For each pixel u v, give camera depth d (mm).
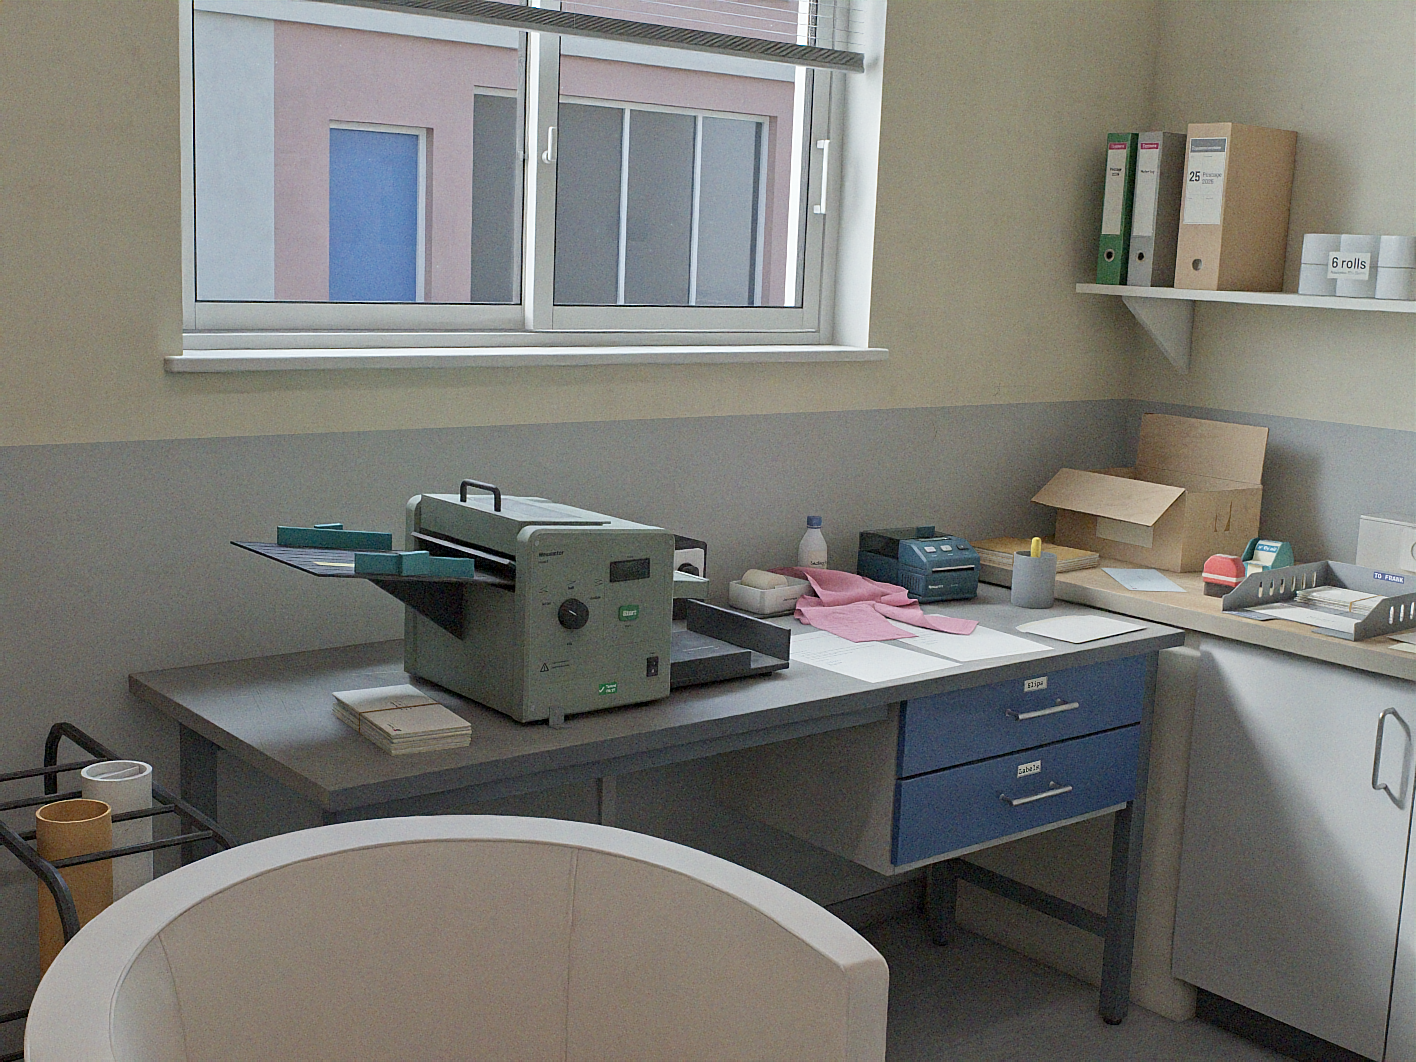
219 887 1707
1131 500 3459
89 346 2414
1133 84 3773
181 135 2590
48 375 2384
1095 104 3703
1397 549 3338
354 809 2087
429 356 2726
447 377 2789
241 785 2669
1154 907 3254
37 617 2427
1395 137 3394
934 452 3552
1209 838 3124
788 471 3299
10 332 2343
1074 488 3586
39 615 2428
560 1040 1887
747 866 3395
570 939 1873
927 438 3532
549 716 2318
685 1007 1826
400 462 2758
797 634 2933
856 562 3457
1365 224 3457
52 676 2454
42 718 2454
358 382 2688
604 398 2995
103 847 1918
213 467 2558
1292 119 3564
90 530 2455
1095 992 3351
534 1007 1884
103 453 2450
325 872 1802
